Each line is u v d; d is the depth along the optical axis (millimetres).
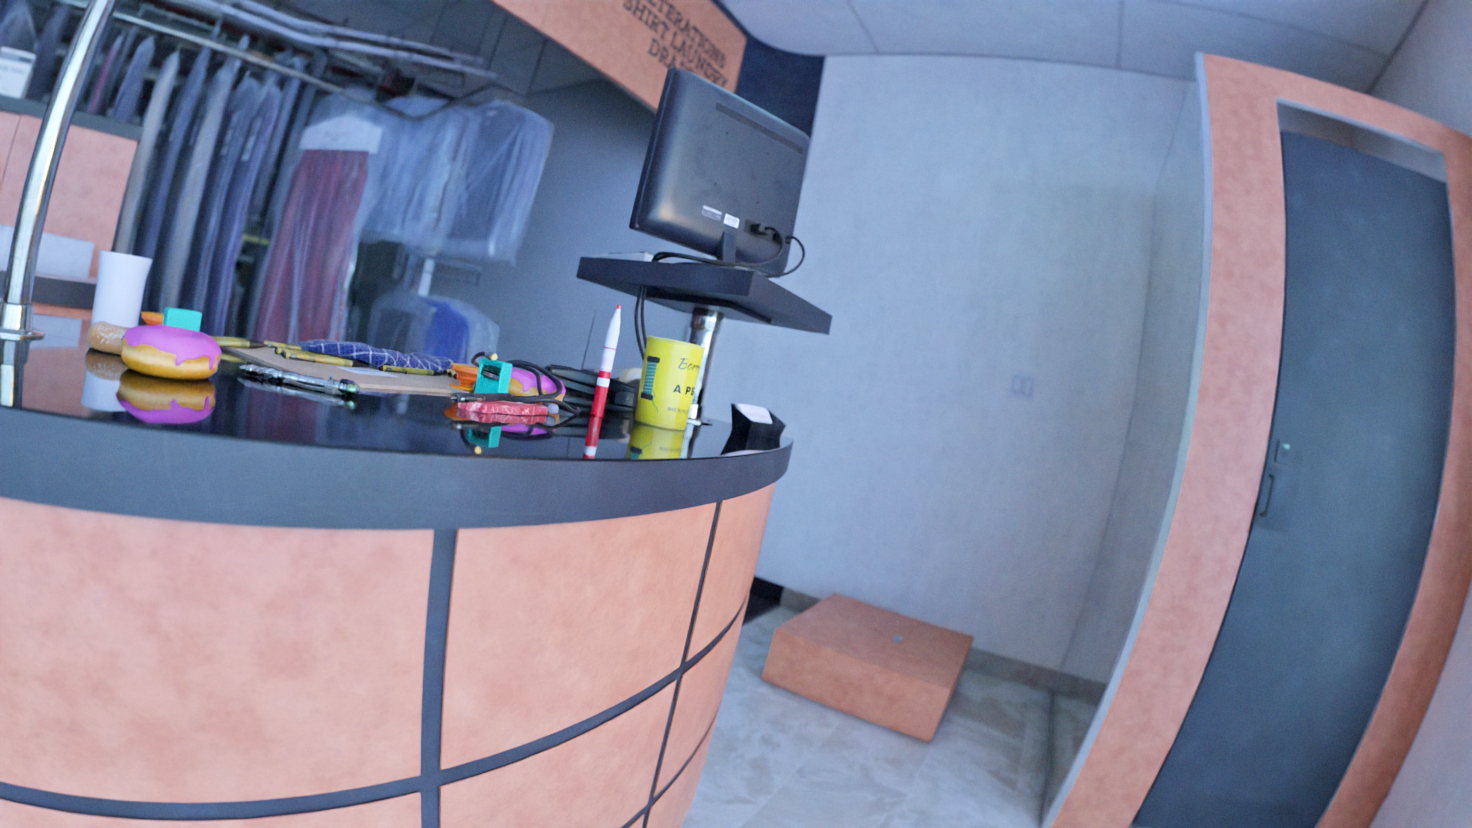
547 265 3837
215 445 284
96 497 231
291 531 339
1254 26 1352
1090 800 1157
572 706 578
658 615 689
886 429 2657
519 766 526
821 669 1903
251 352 652
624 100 3613
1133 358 2094
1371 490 842
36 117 745
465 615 453
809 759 1543
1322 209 932
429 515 399
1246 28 1390
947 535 2476
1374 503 833
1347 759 749
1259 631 989
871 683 1809
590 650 587
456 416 576
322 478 337
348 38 2140
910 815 1297
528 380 804
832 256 2839
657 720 752
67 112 335
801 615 2171
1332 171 903
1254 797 896
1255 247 1051
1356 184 860
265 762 328
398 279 4846
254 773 321
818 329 1174
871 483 2676
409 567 409
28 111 718
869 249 2743
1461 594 609
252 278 2649
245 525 302
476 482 425
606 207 3608
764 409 1161
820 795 1369
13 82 667
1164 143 2000
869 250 2743
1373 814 635
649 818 816
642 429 818
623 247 3512
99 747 234
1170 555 1148
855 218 2786
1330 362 933
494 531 465
